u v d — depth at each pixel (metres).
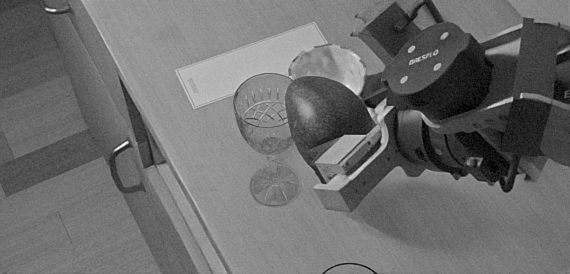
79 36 1.657
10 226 2.243
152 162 1.579
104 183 2.303
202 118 1.287
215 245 1.178
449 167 0.745
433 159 0.735
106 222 2.238
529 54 0.647
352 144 0.765
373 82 1.312
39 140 2.387
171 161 1.248
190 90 1.315
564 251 1.148
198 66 1.340
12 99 2.467
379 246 1.161
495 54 0.684
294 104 0.858
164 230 1.660
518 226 1.170
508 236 1.163
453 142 0.710
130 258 2.179
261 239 1.174
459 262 1.145
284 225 1.184
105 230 2.226
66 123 2.415
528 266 1.138
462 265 1.142
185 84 1.322
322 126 0.834
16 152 2.368
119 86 1.430
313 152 0.824
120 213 2.251
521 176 1.213
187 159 1.249
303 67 1.285
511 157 0.690
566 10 1.210
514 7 1.317
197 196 1.214
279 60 1.341
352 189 0.738
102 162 2.339
